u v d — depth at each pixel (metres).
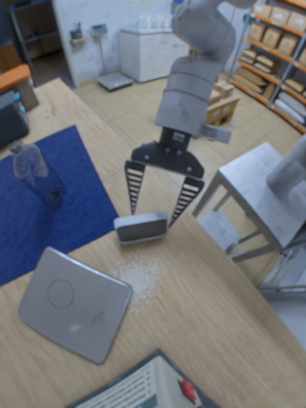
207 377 0.215
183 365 0.228
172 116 0.205
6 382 0.173
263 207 0.442
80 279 0.279
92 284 0.277
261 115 2.174
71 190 0.380
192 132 0.215
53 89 0.641
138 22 1.551
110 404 0.136
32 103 0.547
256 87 2.258
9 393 0.162
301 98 1.725
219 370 0.221
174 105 0.200
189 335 0.255
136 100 2.117
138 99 2.132
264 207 0.442
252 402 0.179
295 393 0.173
